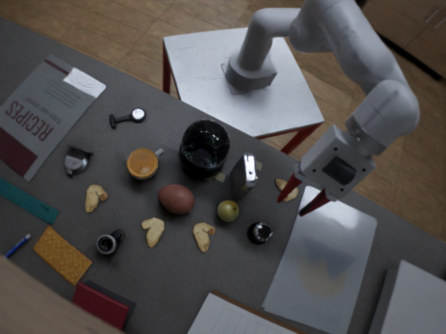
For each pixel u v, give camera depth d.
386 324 0.538
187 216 0.610
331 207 0.668
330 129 0.453
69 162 0.590
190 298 0.553
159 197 0.576
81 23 1.821
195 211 0.616
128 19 1.891
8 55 0.669
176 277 0.563
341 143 0.422
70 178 0.593
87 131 0.636
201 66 0.916
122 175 0.616
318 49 0.533
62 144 0.615
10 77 0.648
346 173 0.432
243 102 0.894
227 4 2.095
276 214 0.644
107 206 0.588
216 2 2.084
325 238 0.639
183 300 0.549
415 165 1.882
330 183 0.465
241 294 0.571
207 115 0.700
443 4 1.685
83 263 0.536
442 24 1.805
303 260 0.613
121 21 1.876
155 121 0.672
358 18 0.402
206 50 0.943
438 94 2.218
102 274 0.539
